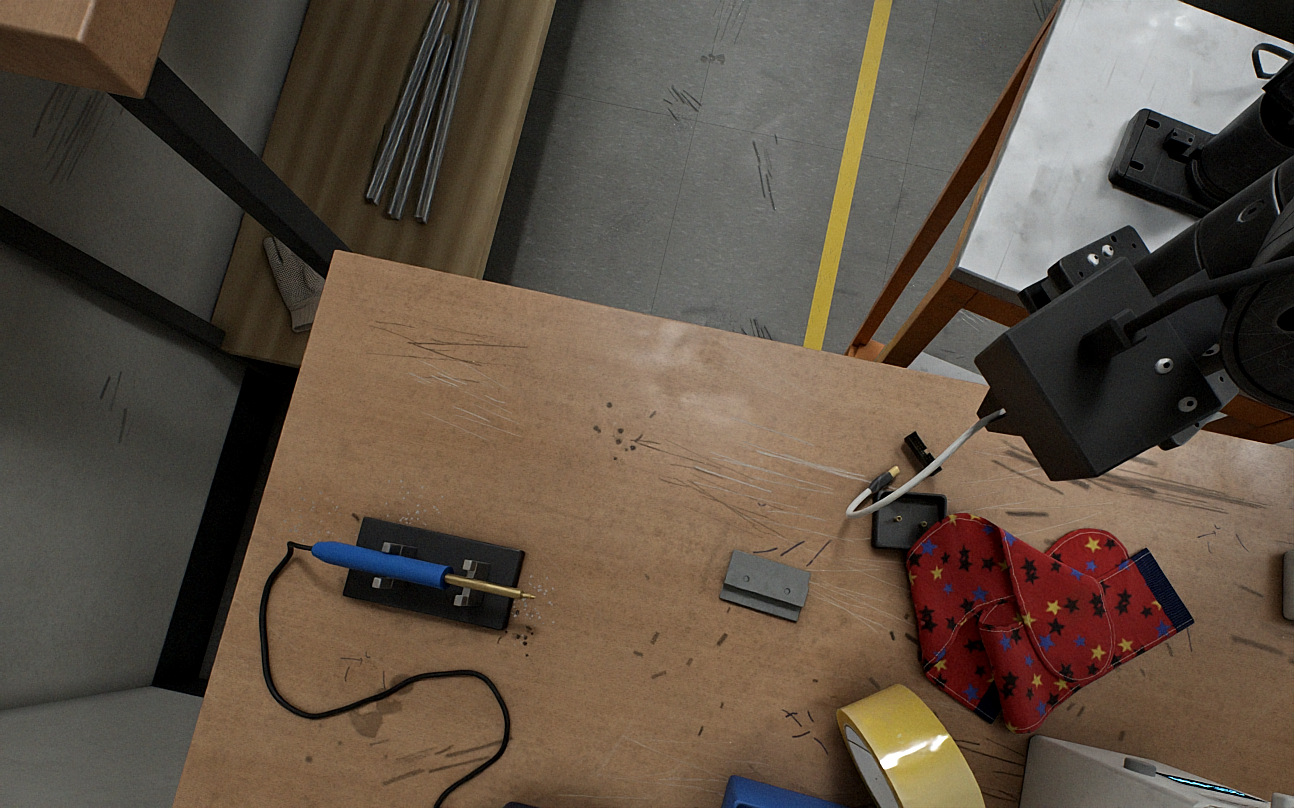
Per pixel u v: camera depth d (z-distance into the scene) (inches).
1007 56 51.60
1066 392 6.77
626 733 15.23
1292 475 15.93
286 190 20.07
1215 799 10.73
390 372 16.15
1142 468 15.94
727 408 16.07
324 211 40.66
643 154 50.64
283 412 48.37
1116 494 15.87
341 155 41.06
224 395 43.25
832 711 15.30
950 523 15.27
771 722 15.27
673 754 15.19
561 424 16.02
